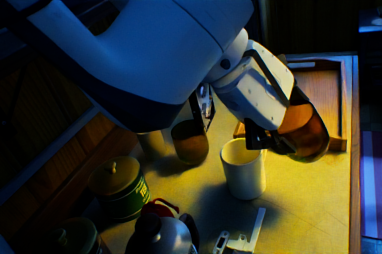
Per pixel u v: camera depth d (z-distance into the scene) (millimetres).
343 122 661
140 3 246
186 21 239
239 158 626
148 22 240
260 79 408
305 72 916
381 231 1402
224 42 265
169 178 698
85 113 682
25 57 326
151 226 335
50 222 599
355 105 748
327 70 896
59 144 618
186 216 446
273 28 2416
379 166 1699
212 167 693
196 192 643
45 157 591
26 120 566
